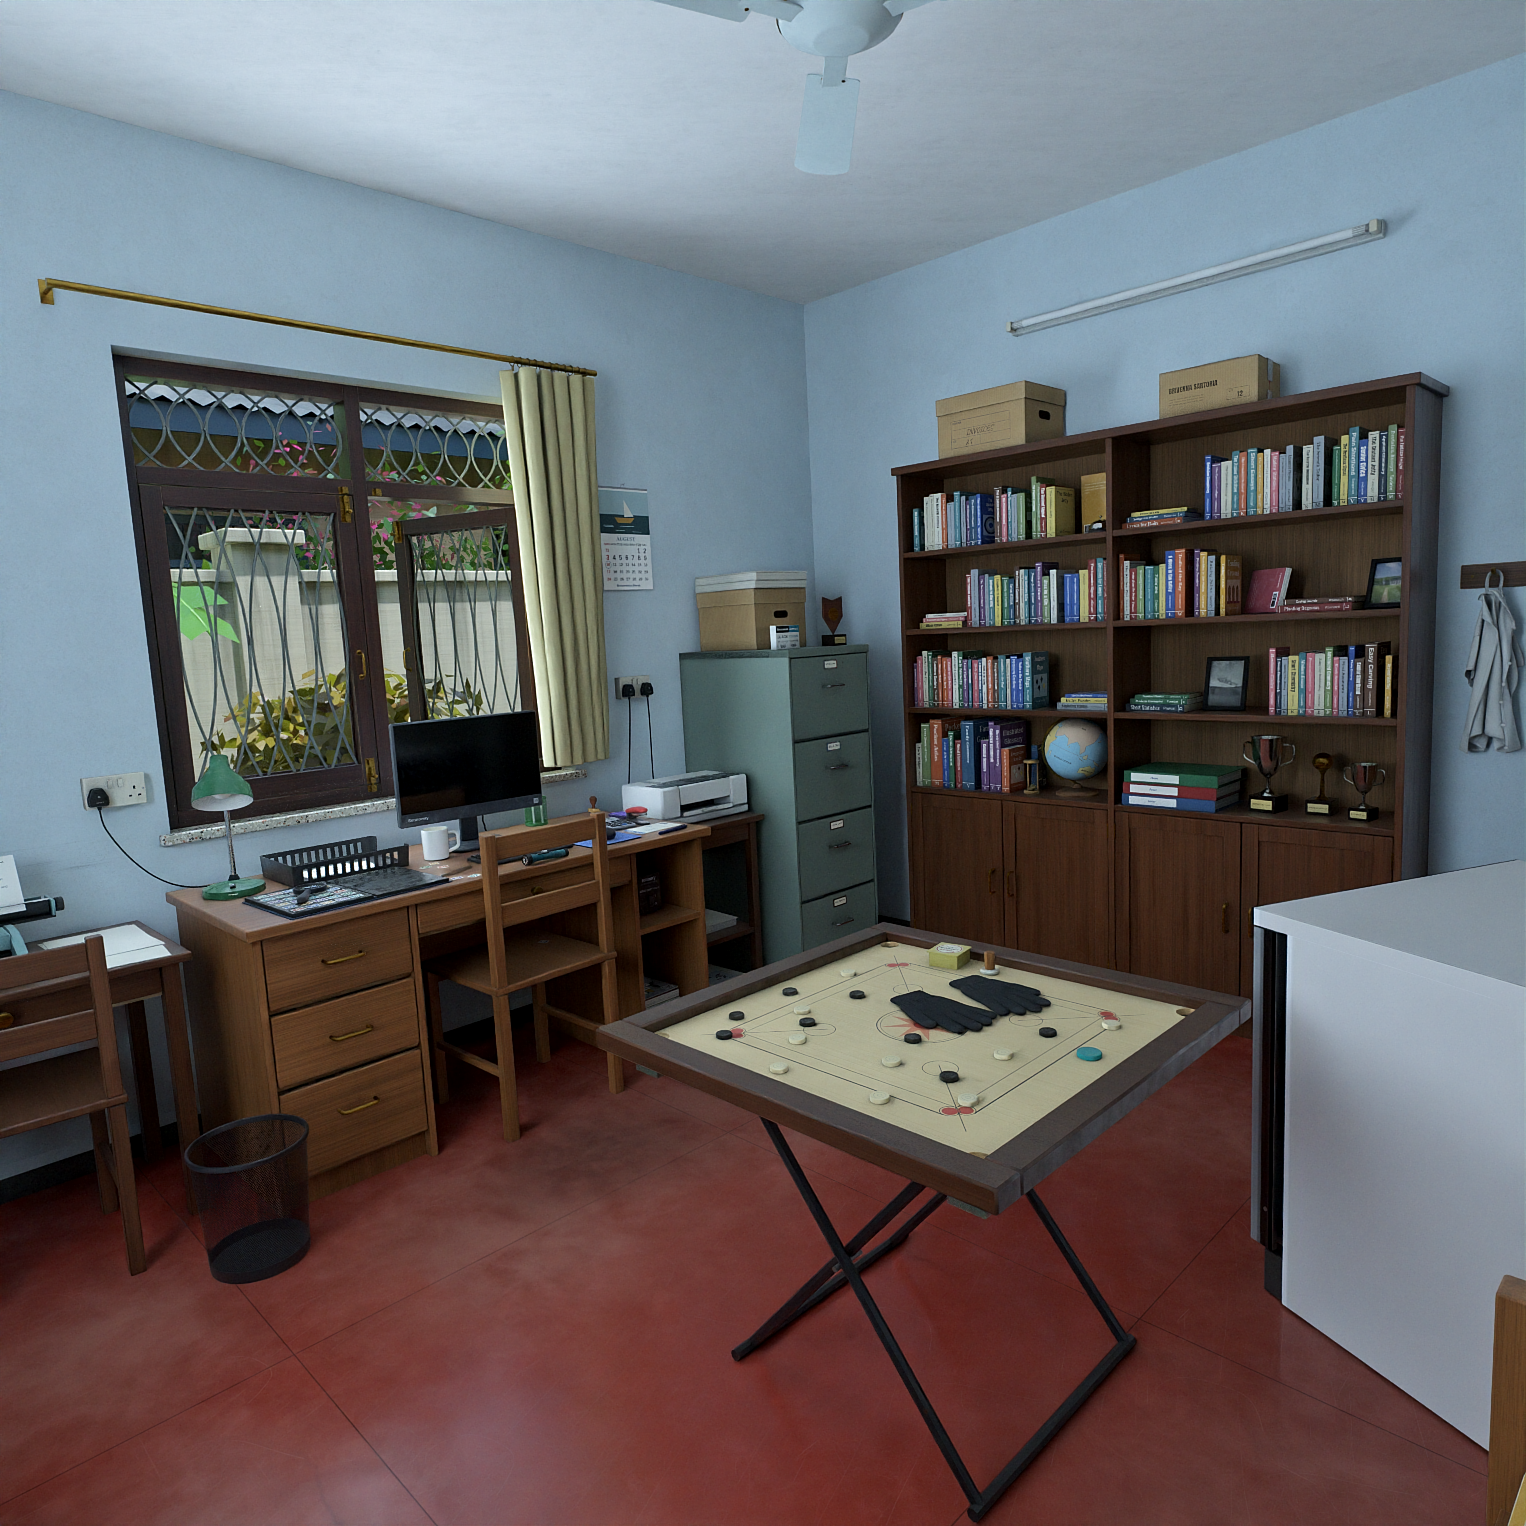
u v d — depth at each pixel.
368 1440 1.847
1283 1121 2.059
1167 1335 2.012
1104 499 3.651
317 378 3.246
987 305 4.012
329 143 2.960
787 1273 2.265
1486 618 2.919
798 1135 2.877
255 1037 2.561
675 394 4.170
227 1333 2.158
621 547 4.010
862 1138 1.466
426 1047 2.828
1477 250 2.911
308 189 3.130
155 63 2.519
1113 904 3.615
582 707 3.776
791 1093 1.611
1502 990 1.606
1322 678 3.090
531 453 3.564
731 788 3.946
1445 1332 1.748
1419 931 1.856
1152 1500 1.641
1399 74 2.872
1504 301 2.882
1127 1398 1.856
